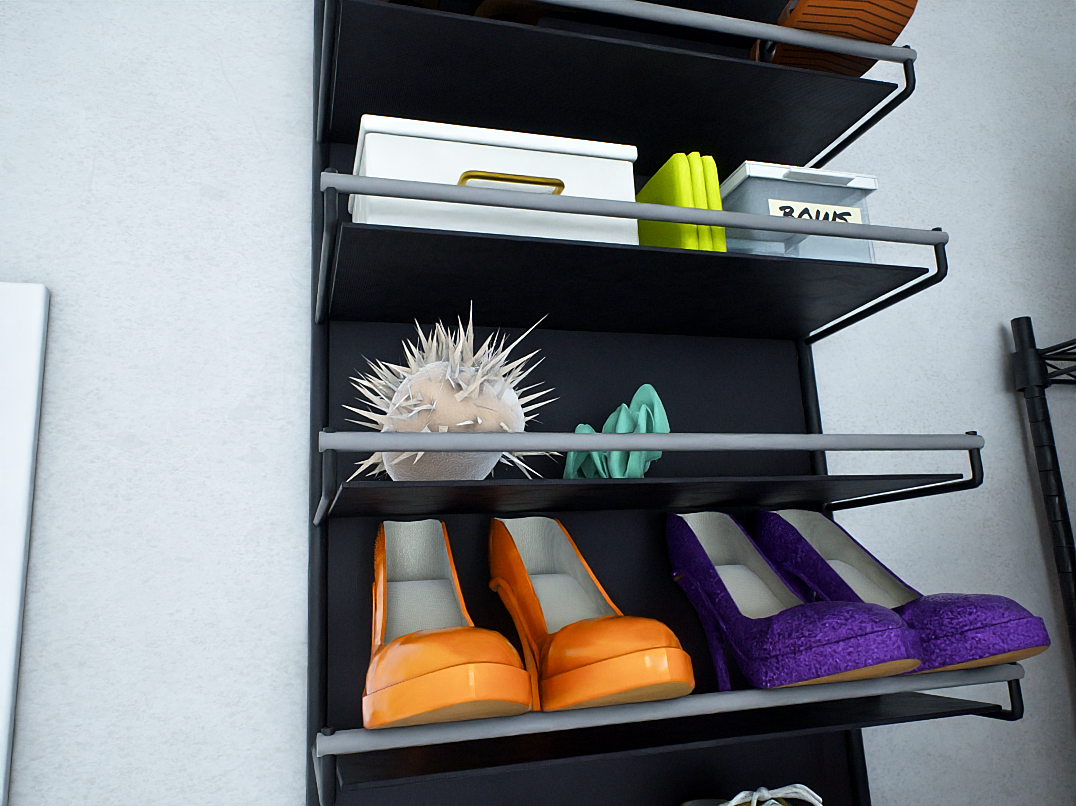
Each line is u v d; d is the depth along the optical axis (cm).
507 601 61.0
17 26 65.5
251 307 65.9
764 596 60.5
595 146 60.5
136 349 62.6
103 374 61.5
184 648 59.0
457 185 51.8
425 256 55.1
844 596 59.7
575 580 59.7
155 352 63.0
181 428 62.3
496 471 68.0
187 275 65.0
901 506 80.2
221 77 69.5
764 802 57.0
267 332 65.8
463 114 67.2
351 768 46.9
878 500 68.8
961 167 93.1
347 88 62.9
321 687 59.6
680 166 61.7
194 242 65.7
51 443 59.5
